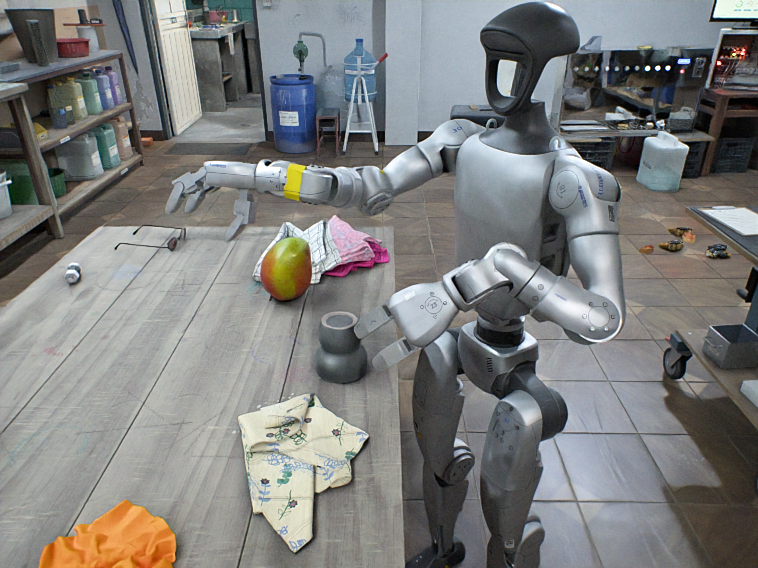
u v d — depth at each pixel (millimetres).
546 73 5238
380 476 790
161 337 1099
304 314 1173
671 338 2154
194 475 793
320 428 848
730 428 1996
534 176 853
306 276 1187
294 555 684
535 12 805
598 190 803
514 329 1046
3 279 2990
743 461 1863
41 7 4212
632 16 5026
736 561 1548
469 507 1694
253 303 1213
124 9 5028
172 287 1278
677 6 4991
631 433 1972
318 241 1357
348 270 1335
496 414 1040
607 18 5033
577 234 803
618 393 2160
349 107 5384
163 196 4132
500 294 967
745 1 4214
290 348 1064
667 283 2937
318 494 763
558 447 1910
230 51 6592
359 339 960
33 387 967
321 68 5229
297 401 889
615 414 2056
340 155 5103
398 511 739
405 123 5319
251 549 691
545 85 5285
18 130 3221
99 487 777
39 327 1132
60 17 4450
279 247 1165
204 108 6736
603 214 794
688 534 1619
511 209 884
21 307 1201
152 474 796
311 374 994
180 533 712
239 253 1436
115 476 793
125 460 819
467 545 1582
